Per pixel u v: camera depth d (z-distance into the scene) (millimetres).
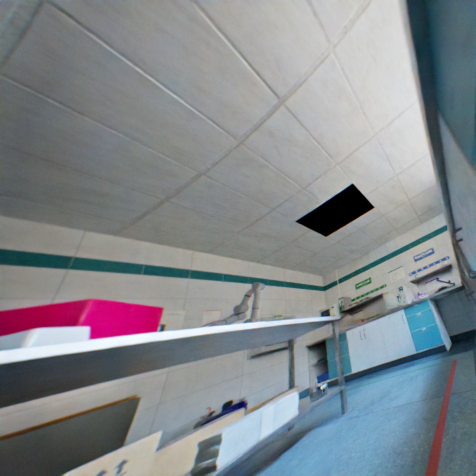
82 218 2004
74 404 1755
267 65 1361
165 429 1997
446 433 819
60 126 1471
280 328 1373
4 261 1808
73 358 763
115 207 1961
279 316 3066
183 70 1324
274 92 1471
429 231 3721
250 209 2283
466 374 1407
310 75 1442
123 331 1004
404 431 949
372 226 3348
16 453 1180
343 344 3180
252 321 1453
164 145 1611
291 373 1866
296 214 2544
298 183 2140
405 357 2740
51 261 1926
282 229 2730
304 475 957
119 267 2150
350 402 1792
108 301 976
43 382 884
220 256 2888
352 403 1735
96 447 1303
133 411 1412
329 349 3275
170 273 2397
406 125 1933
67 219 1992
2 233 1857
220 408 2305
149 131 1533
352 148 1963
